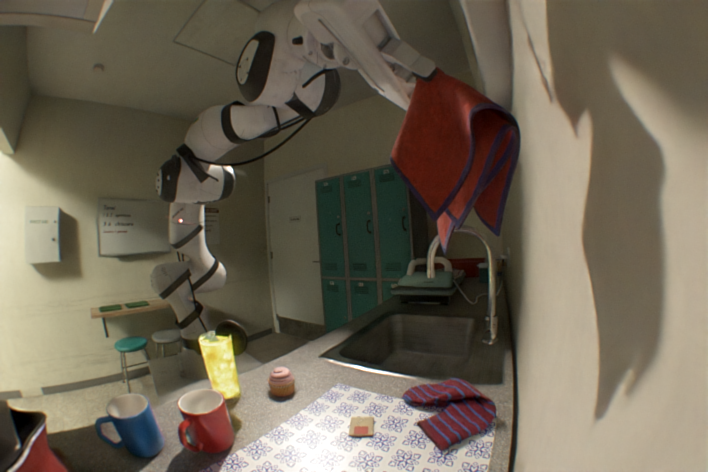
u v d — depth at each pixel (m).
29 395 0.621
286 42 0.262
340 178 2.095
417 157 0.208
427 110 0.195
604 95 0.066
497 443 0.253
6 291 0.700
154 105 1.900
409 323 1.010
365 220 1.972
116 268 1.726
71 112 1.227
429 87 0.192
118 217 1.762
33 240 0.952
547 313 0.249
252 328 3.024
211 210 2.676
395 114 2.285
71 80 0.990
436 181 0.194
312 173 2.882
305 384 0.528
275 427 0.365
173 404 0.385
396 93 0.260
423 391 0.435
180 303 0.650
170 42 1.176
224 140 0.458
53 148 1.131
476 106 0.130
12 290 0.762
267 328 3.229
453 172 0.177
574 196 0.148
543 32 0.107
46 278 1.099
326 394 0.480
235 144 0.488
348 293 2.075
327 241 2.183
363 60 0.222
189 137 0.464
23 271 0.893
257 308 3.130
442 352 0.917
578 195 0.138
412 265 1.183
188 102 2.040
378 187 1.902
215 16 1.073
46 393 0.798
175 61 1.398
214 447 0.271
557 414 0.130
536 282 0.343
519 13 0.133
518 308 0.603
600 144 0.087
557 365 0.171
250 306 3.041
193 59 1.448
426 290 1.087
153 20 0.908
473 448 0.258
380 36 0.182
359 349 0.806
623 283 0.072
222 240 2.786
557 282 0.212
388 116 2.328
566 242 0.180
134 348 1.480
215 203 2.727
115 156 1.714
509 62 0.262
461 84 0.156
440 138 0.187
